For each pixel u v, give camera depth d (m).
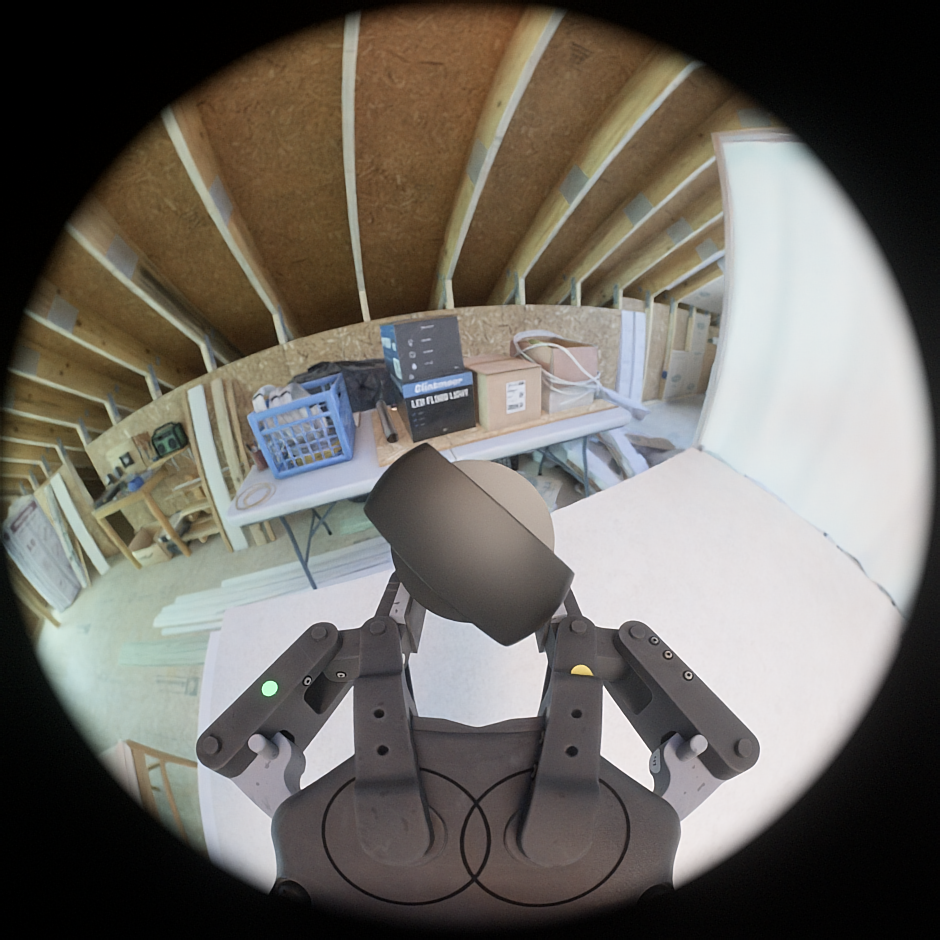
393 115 0.471
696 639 0.249
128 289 0.514
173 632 0.855
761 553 0.320
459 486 0.056
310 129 0.407
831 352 0.199
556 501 1.746
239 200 0.574
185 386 1.214
